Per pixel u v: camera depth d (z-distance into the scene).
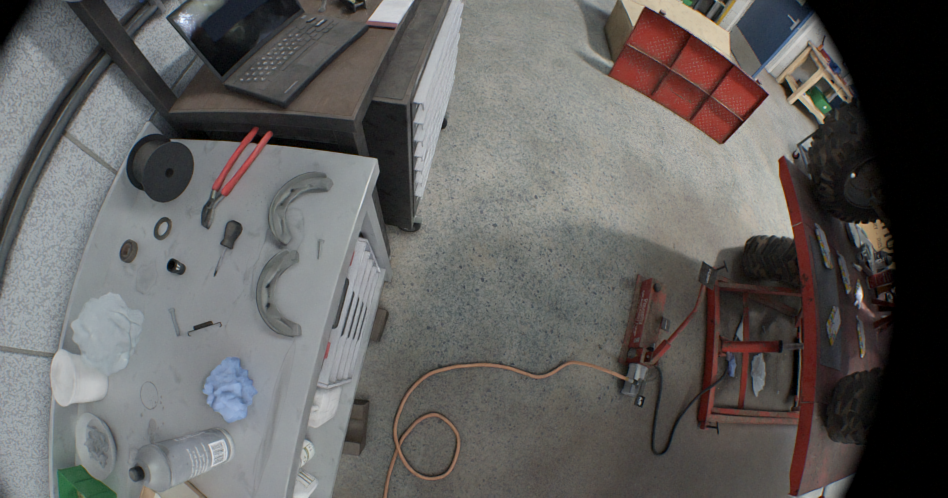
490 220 1.465
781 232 1.503
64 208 0.393
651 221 1.481
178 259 0.525
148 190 0.472
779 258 1.012
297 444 0.456
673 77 1.503
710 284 0.948
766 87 2.046
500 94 1.676
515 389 1.276
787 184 0.651
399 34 0.620
